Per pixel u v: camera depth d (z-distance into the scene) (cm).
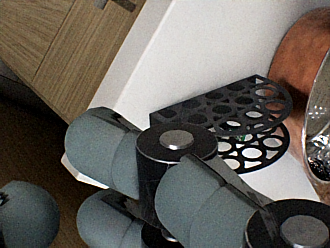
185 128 7.7
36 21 61.6
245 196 5.8
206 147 7.1
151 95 40.1
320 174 51.1
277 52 47.0
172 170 6.7
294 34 45.9
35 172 77.6
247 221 5.4
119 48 44.4
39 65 56.3
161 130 7.6
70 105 47.4
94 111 8.4
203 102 41.7
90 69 46.9
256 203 5.7
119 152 7.5
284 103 40.6
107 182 7.8
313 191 64.7
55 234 9.5
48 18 59.0
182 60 40.6
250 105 40.6
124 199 9.4
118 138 7.7
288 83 44.7
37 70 56.3
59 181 80.4
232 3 41.4
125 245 8.4
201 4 39.4
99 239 8.8
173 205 6.4
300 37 45.0
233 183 6.5
